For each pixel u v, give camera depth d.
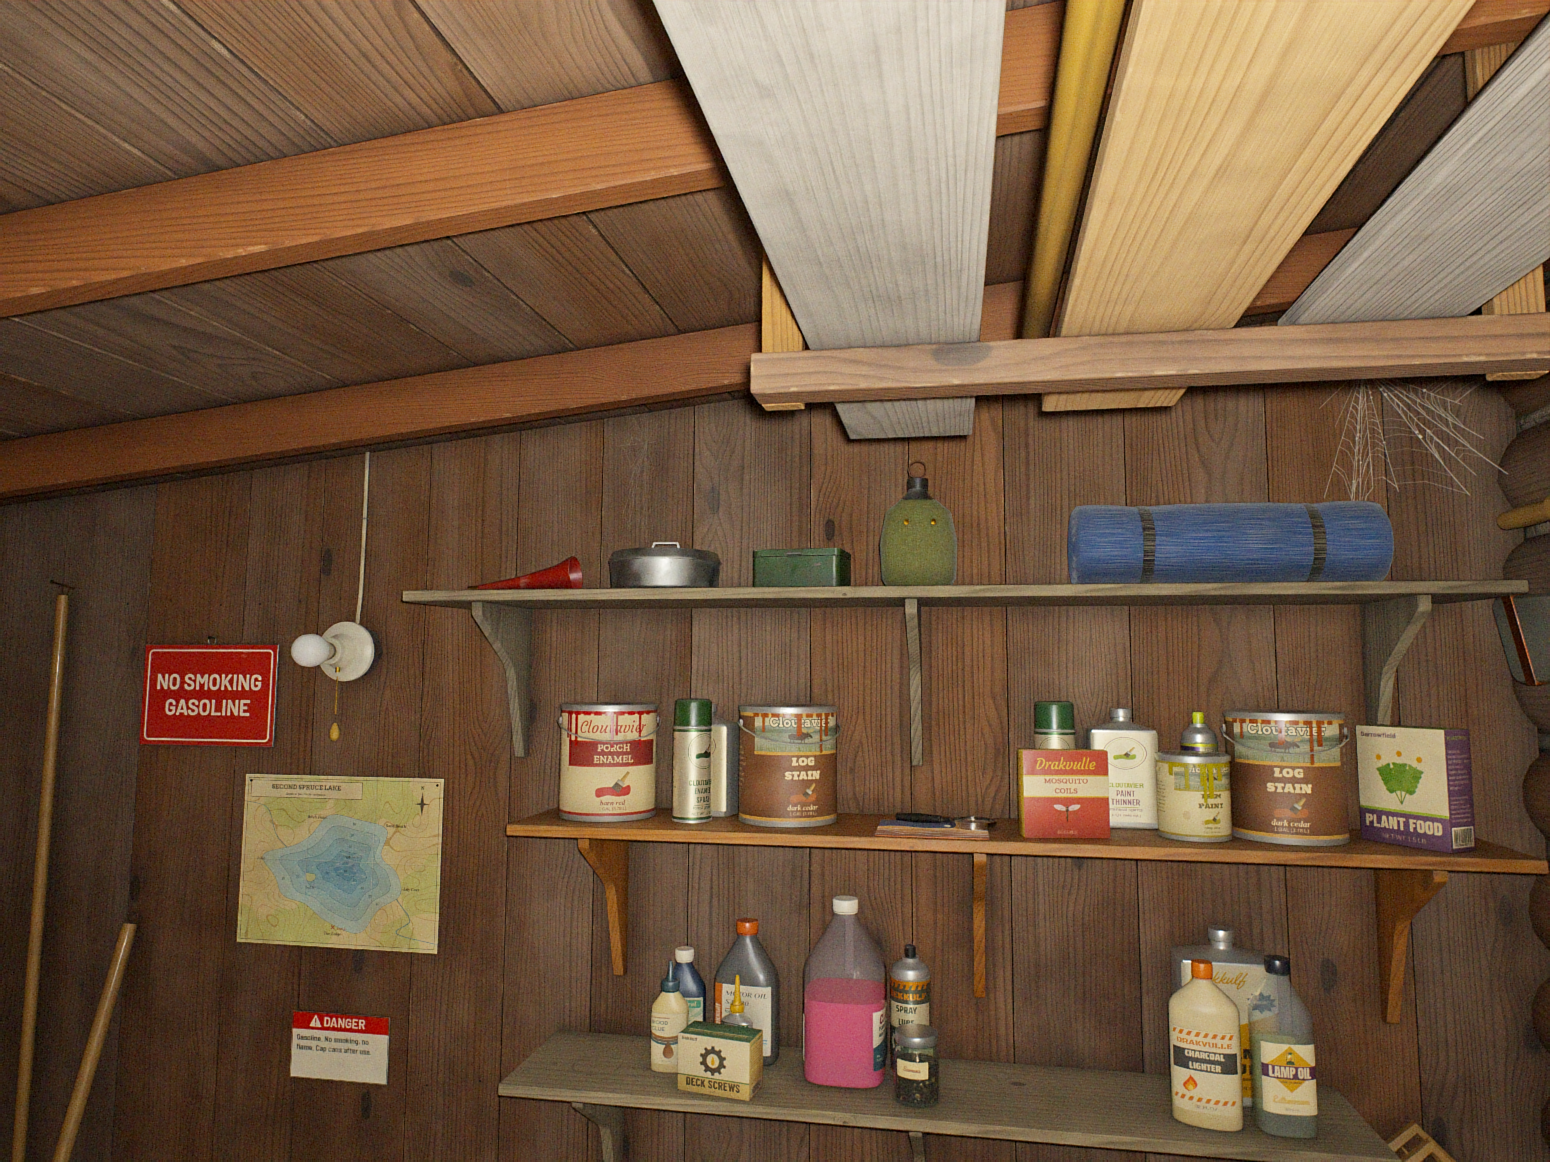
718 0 0.395
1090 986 1.641
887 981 1.699
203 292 1.202
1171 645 1.671
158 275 0.957
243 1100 1.886
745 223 1.157
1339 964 1.579
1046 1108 1.478
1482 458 1.615
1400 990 1.527
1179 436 1.702
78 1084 1.830
